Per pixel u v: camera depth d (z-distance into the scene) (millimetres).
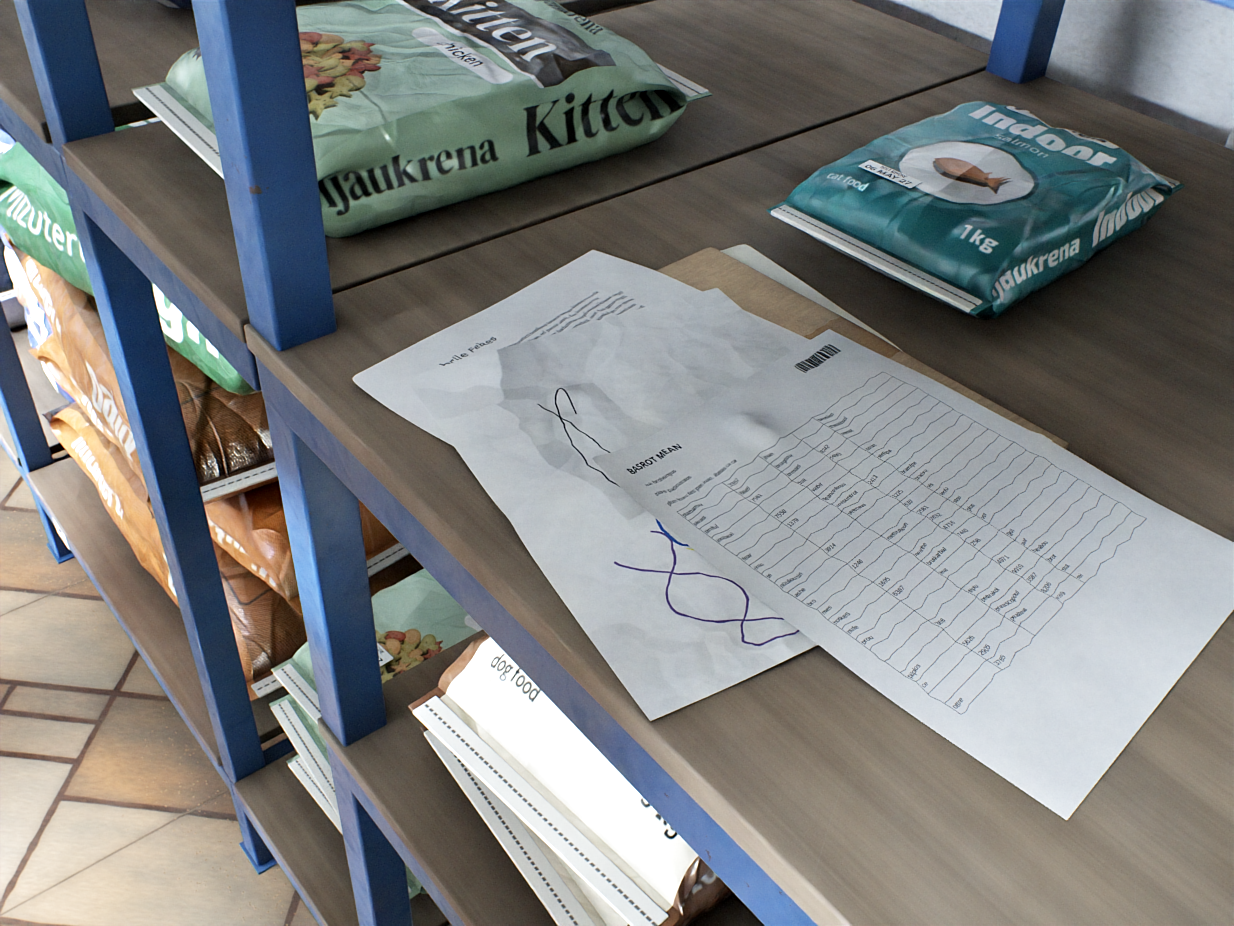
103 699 1757
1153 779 506
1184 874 472
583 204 881
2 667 1795
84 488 1825
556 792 784
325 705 957
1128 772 509
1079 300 804
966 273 752
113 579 1682
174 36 1095
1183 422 703
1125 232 859
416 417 675
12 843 1572
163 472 1140
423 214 857
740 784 496
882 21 1203
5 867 1545
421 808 920
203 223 834
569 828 767
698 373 709
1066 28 1207
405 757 956
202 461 1293
